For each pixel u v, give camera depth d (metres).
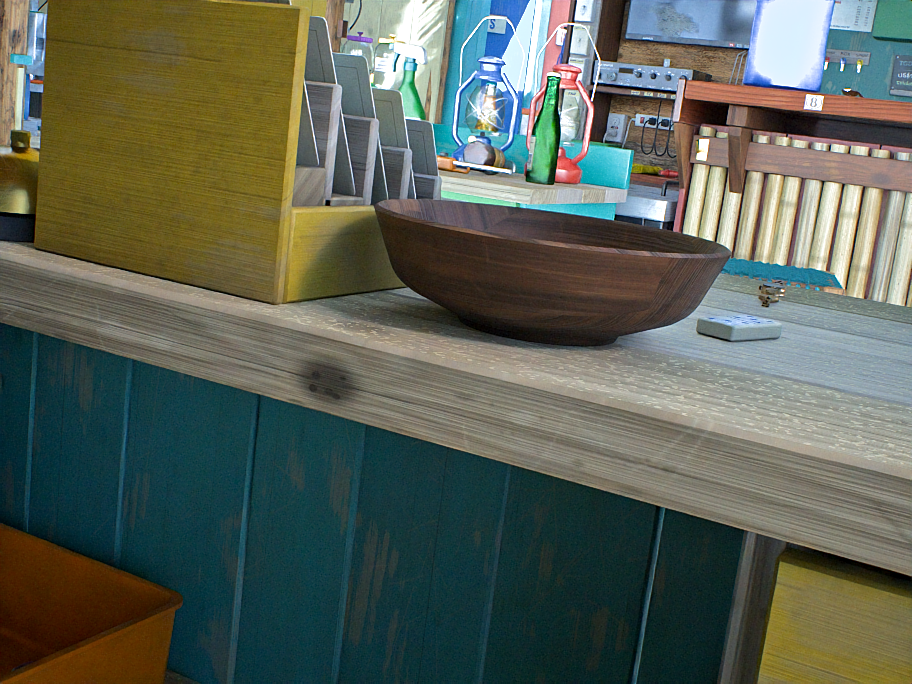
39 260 0.652
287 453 0.971
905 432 0.499
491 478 0.879
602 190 2.560
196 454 1.020
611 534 0.837
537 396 0.507
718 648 0.808
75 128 0.659
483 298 0.559
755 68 2.628
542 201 2.303
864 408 0.537
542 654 0.875
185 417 1.021
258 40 0.591
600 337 0.595
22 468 1.130
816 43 2.587
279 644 0.998
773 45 2.594
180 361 0.604
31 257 0.659
